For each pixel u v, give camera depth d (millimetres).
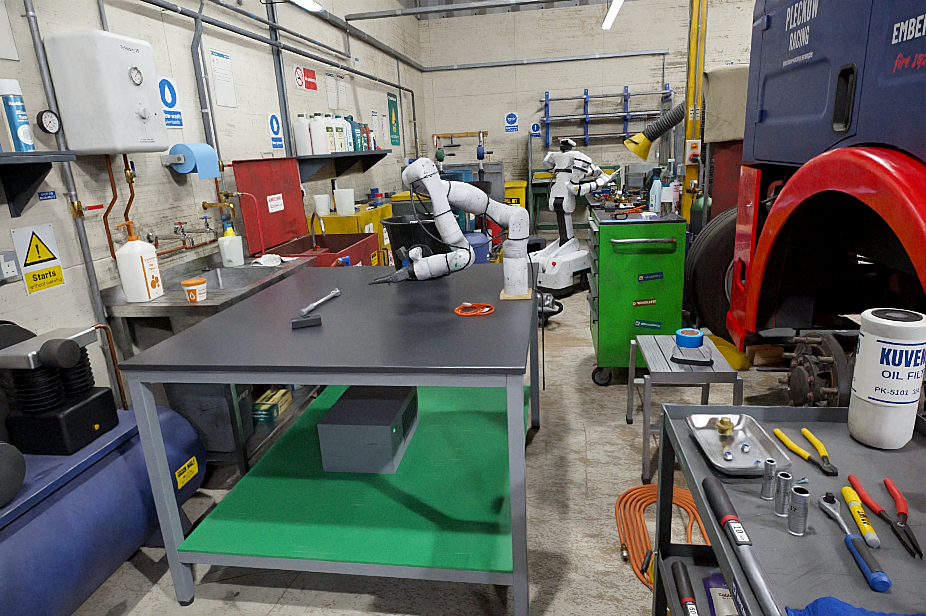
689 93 4826
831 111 2023
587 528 2213
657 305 3213
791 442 1117
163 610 1923
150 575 2089
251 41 3599
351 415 2278
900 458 1068
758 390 3304
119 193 2485
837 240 2416
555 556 2073
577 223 7876
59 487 1715
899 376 1041
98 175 2371
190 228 2969
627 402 2997
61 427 1759
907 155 1607
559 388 3476
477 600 1892
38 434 1778
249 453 2532
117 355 2463
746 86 3762
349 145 4580
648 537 2123
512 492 1621
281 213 3733
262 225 3485
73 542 1643
